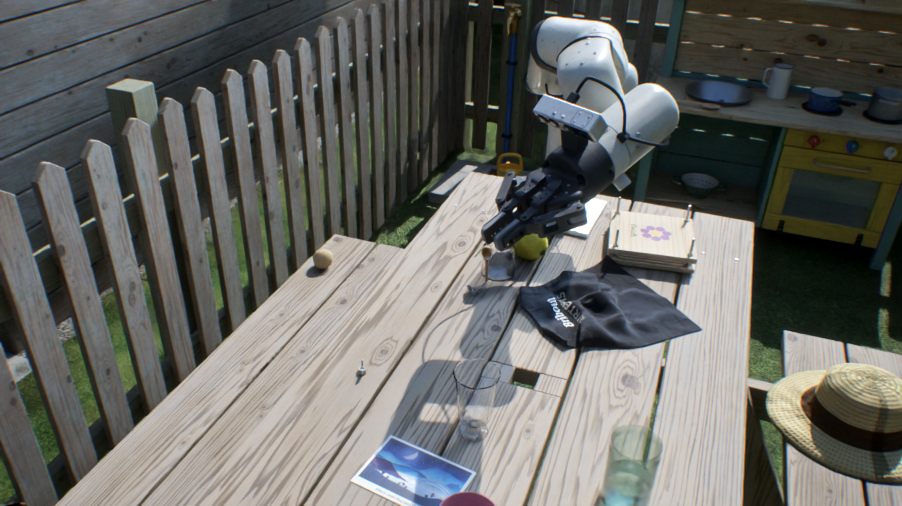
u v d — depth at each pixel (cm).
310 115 233.8
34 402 221.2
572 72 95.7
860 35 290.1
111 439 176.5
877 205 284.3
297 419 116.5
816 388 158.8
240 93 196.7
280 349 176.5
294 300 193.0
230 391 162.8
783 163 289.1
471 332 136.7
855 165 280.1
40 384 152.7
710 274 155.6
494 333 136.6
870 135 270.3
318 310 189.5
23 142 226.3
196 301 197.4
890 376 153.7
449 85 354.5
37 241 238.8
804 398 161.0
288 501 102.8
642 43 324.4
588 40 101.1
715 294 149.2
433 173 364.1
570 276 150.2
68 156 243.7
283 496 103.5
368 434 114.1
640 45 325.1
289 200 233.0
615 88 96.5
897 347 253.2
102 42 247.3
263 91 206.6
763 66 308.0
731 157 330.7
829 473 146.3
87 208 256.0
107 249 162.8
